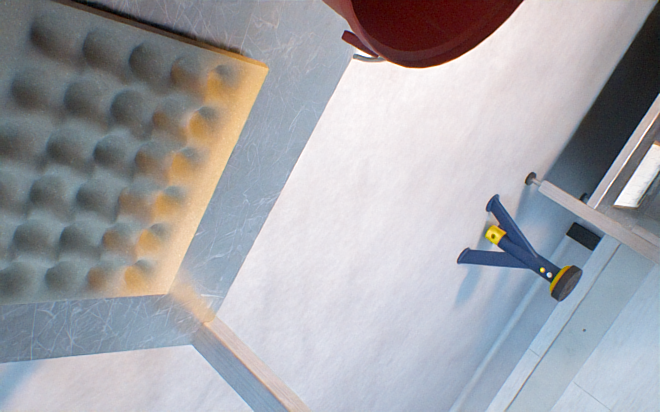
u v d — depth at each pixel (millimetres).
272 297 1503
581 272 2001
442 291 2187
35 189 662
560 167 2319
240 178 869
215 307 983
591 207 2060
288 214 1376
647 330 2623
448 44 577
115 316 847
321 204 1439
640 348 2632
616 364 2675
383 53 519
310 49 830
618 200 2175
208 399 1550
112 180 698
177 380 1423
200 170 775
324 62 860
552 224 2596
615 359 2679
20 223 637
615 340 2683
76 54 596
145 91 668
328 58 861
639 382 2627
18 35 548
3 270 689
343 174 1435
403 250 1830
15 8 535
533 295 2865
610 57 2098
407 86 1423
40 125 606
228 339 975
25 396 1140
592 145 2423
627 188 2172
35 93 602
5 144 611
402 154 1557
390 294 1924
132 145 692
